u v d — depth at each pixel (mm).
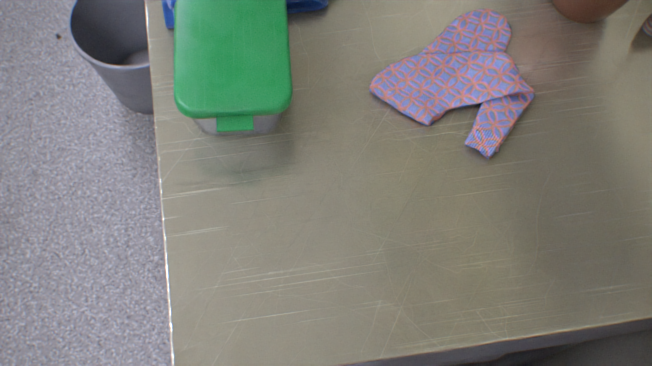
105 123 1589
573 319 475
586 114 546
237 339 472
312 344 470
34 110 1606
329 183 523
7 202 1506
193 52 502
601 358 893
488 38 576
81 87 1633
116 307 1401
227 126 484
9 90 1631
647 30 577
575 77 561
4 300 1411
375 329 474
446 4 595
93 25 1506
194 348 470
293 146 537
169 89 561
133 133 1577
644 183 519
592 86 557
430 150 534
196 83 490
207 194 520
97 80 1641
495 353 542
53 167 1541
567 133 539
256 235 505
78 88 1631
